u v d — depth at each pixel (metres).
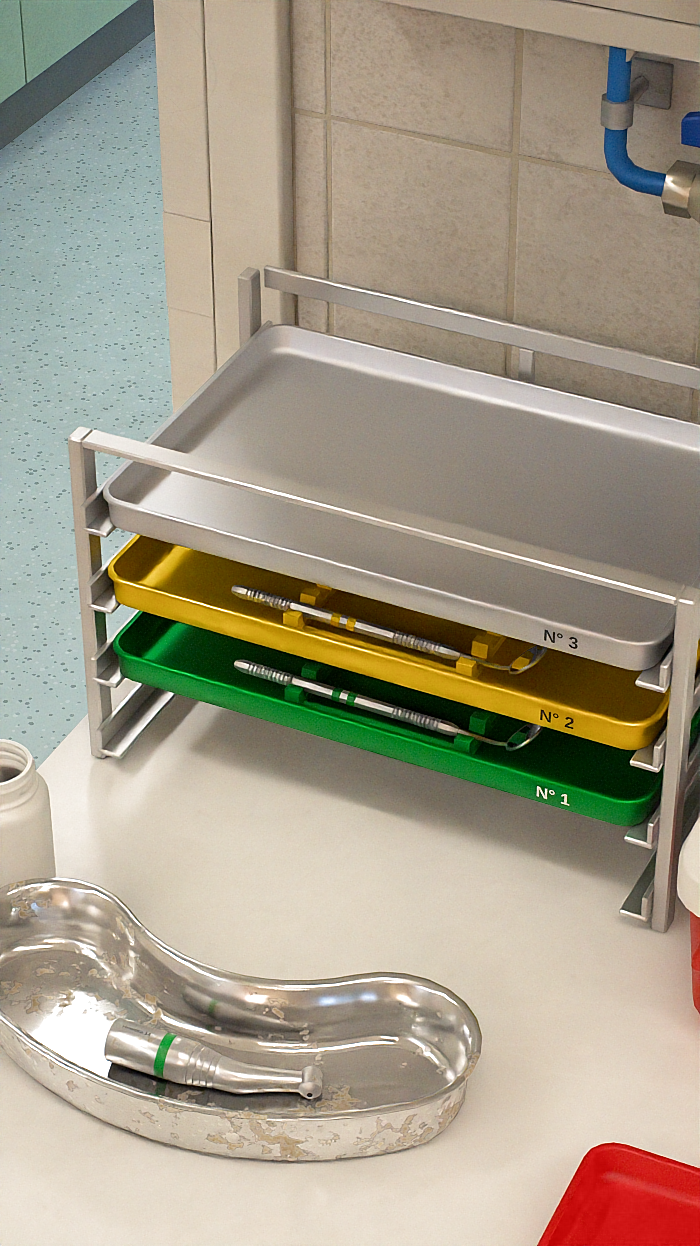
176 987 1.250
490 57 1.425
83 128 4.030
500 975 1.288
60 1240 1.159
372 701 1.342
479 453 1.372
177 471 1.287
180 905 1.327
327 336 1.436
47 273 3.681
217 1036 1.249
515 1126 1.211
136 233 3.770
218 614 1.322
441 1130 1.199
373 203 1.506
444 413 1.402
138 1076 1.231
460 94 1.445
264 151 1.504
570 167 1.441
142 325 3.569
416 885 1.338
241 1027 1.243
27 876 1.293
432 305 1.407
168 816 1.380
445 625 1.332
